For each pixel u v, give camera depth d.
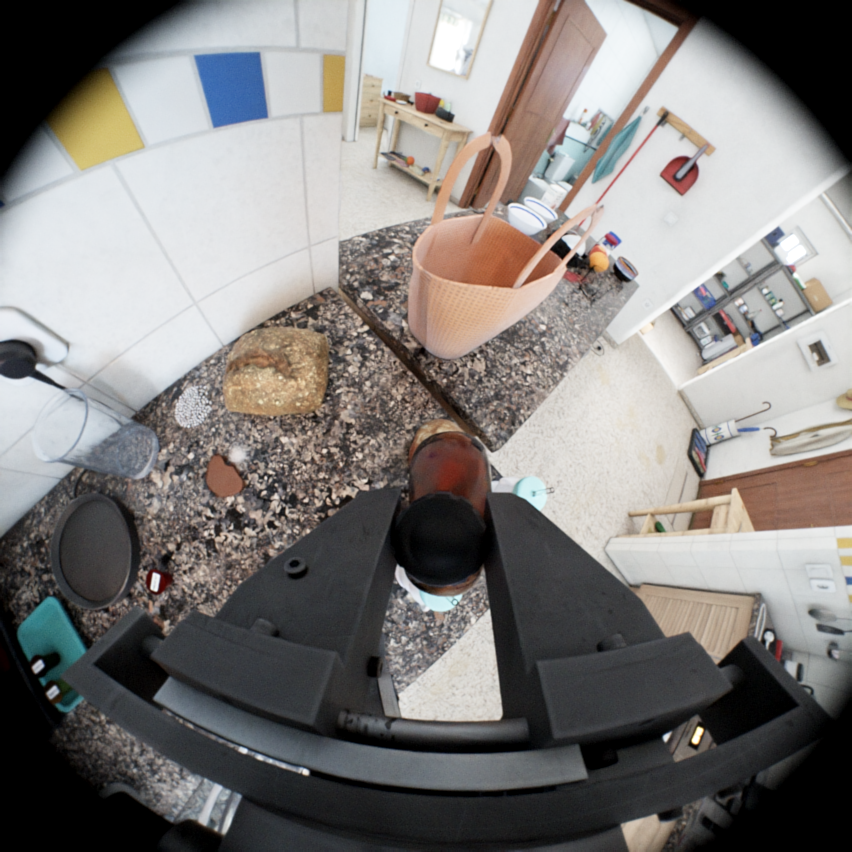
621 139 0.973
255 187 0.213
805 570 0.458
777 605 0.583
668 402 2.227
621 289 0.807
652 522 1.420
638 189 1.156
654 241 1.317
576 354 0.580
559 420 1.681
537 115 1.426
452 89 1.352
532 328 0.563
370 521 0.084
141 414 0.309
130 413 0.298
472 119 1.492
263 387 0.315
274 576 0.057
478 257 0.465
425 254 0.363
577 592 0.053
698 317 3.045
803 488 0.991
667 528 1.711
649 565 1.201
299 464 0.367
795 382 1.272
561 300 0.639
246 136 0.156
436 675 1.035
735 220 0.839
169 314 0.256
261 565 0.309
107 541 0.228
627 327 1.925
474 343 0.397
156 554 0.262
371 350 0.452
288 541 0.331
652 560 1.162
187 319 0.287
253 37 0.085
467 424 0.470
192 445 0.326
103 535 0.228
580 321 0.633
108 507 0.242
